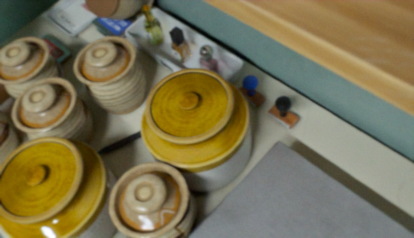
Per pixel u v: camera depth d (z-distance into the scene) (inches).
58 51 42.22
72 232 27.02
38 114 32.08
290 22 10.29
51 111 32.16
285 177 29.13
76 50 42.85
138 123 36.60
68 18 45.40
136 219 26.36
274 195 28.55
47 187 27.17
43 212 26.23
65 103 32.68
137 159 34.64
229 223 28.01
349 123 34.26
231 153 28.57
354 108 32.32
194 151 28.31
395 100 9.35
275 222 27.54
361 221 26.67
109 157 35.19
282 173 29.33
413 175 30.13
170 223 25.76
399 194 29.56
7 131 34.78
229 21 36.88
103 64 32.90
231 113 27.87
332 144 32.49
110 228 30.31
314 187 28.40
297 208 27.81
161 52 40.54
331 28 9.97
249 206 28.42
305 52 10.55
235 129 28.88
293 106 34.95
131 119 36.96
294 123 33.35
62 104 32.56
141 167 28.24
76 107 33.69
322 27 10.03
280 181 29.03
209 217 28.46
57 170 27.75
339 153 31.99
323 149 32.39
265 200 28.47
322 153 32.22
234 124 29.01
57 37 44.40
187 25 43.55
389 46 9.40
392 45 9.41
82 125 33.78
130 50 34.54
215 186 31.19
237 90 30.93
